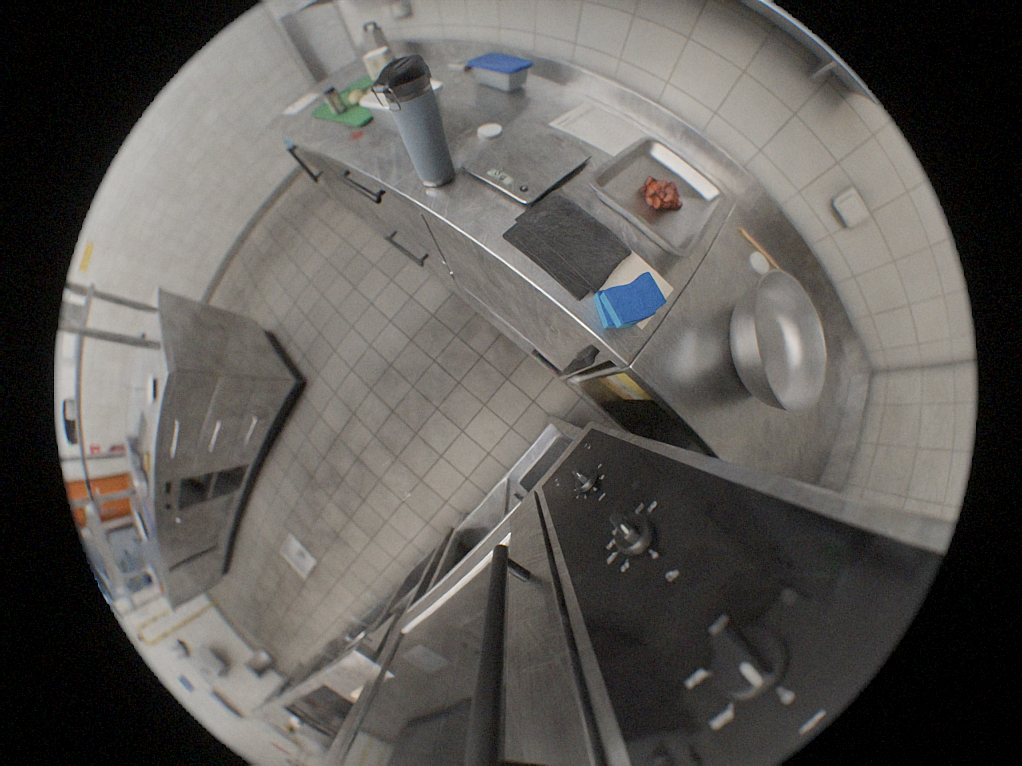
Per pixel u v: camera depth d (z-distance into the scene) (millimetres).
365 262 1319
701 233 368
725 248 409
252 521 1219
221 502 931
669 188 380
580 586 199
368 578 1222
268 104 585
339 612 1197
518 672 145
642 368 393
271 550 1211
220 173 695
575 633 154
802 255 371
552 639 160
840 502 60
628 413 1065
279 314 1299
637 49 230
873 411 286
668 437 1061
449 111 423
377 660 347
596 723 71
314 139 421
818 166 173
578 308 397
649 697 66
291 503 1238
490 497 1070
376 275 1315
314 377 1282
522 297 590
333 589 1209
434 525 1249
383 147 415
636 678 84
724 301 402
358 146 416
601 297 364
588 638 140
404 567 1232
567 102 428
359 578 1220
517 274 405
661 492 210
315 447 1261
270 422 1083
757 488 123
